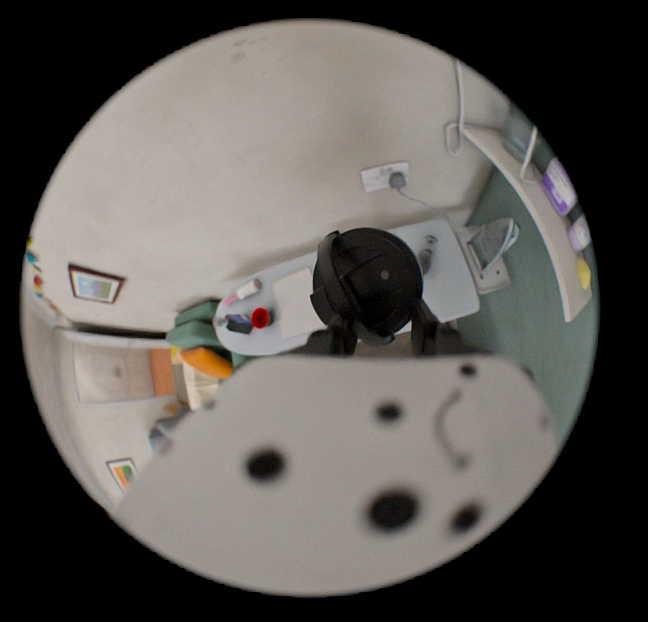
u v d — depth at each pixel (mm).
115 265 452
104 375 1821
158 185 265
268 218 530
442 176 355
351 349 103
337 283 91
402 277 106
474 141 146
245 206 453
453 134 190
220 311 852
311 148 300
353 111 200
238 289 752
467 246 467
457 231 484
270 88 135
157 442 1499
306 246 745
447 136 198
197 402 1245
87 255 291
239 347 766
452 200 458
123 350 2498
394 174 366
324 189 441
